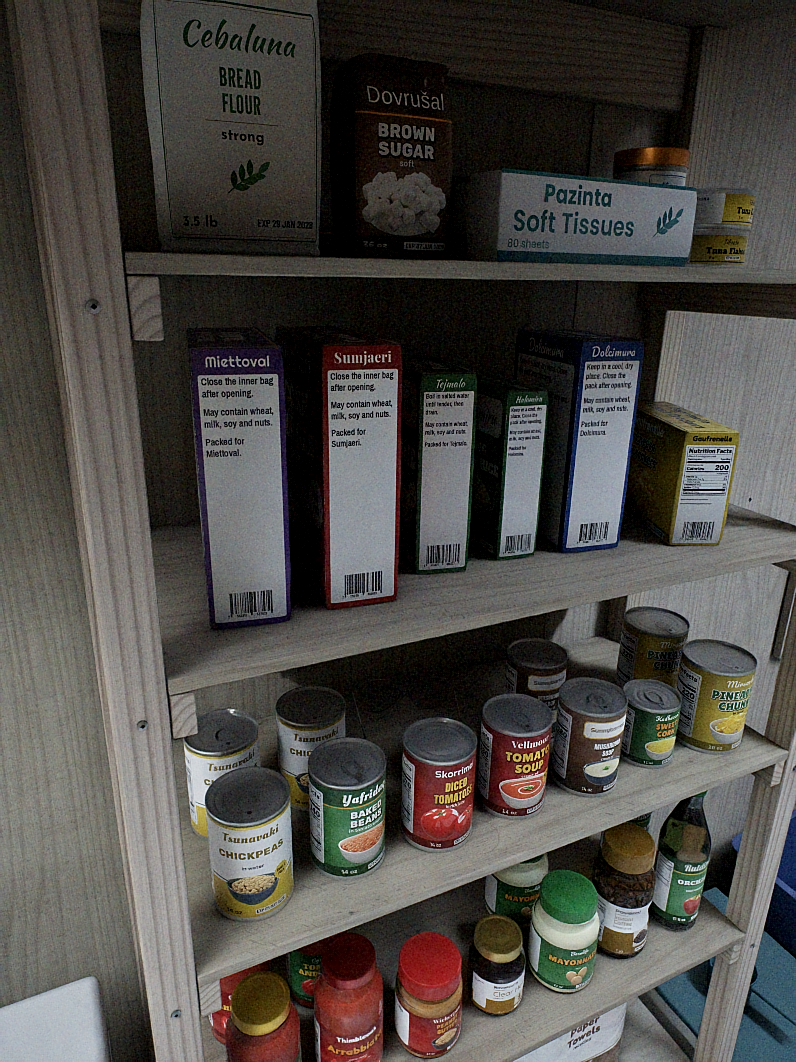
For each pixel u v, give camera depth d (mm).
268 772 681
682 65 899
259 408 529
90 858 905
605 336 725
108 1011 989
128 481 452
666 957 963
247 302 781
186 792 809
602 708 790
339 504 585
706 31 877
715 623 1311
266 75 502
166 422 783
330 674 978
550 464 753
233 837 619
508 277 524
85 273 407
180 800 797
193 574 682
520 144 862
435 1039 818
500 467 696
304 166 532
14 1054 722
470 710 971
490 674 1059
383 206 579
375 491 592
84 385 424
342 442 569
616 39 849
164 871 552
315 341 567
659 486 795
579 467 720
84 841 894
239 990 738
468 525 684
